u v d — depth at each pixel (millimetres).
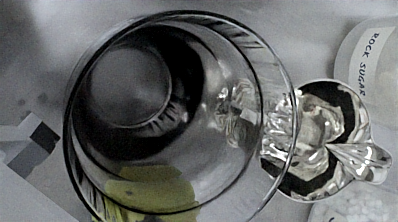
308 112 284
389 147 364
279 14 306
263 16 302
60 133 273
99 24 268
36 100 264
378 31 287
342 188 241
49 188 278
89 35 267
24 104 263
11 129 133
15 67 257
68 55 265
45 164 274
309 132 284
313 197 239
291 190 239
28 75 260
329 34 323
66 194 282
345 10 323
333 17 321
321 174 254
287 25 310
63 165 278
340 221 306
